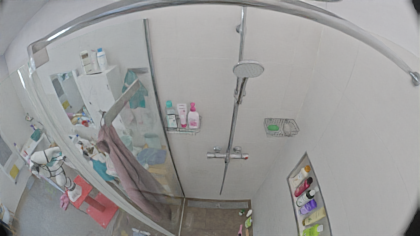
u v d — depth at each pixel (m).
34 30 0.670
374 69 0.268
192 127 0.910
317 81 0.657
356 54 0.349
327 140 0.559
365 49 0.294
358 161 0.337
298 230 0.601
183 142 1.107
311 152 0.687
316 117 0.670
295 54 0.653
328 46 0.525
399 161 0.141
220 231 1.425
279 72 0.725
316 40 0.584
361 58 0.326
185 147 1.142
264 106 0.864
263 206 1.279
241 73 0.506
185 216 1.590
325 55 0.562
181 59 0.729
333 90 0.527
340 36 0.422
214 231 1.428
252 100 0.846
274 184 1.130
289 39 0.611
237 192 1.626
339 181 0.420
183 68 0.758
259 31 0.611
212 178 1.422
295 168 0.837
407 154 0.113
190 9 0.575
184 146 1.136
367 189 0.251
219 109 0.901
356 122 0.377
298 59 0.666
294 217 0.694
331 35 0.484
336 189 0.424
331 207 0.415
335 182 0.444
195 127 0.907
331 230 0.349
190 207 1.697
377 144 0.255
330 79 0.545
